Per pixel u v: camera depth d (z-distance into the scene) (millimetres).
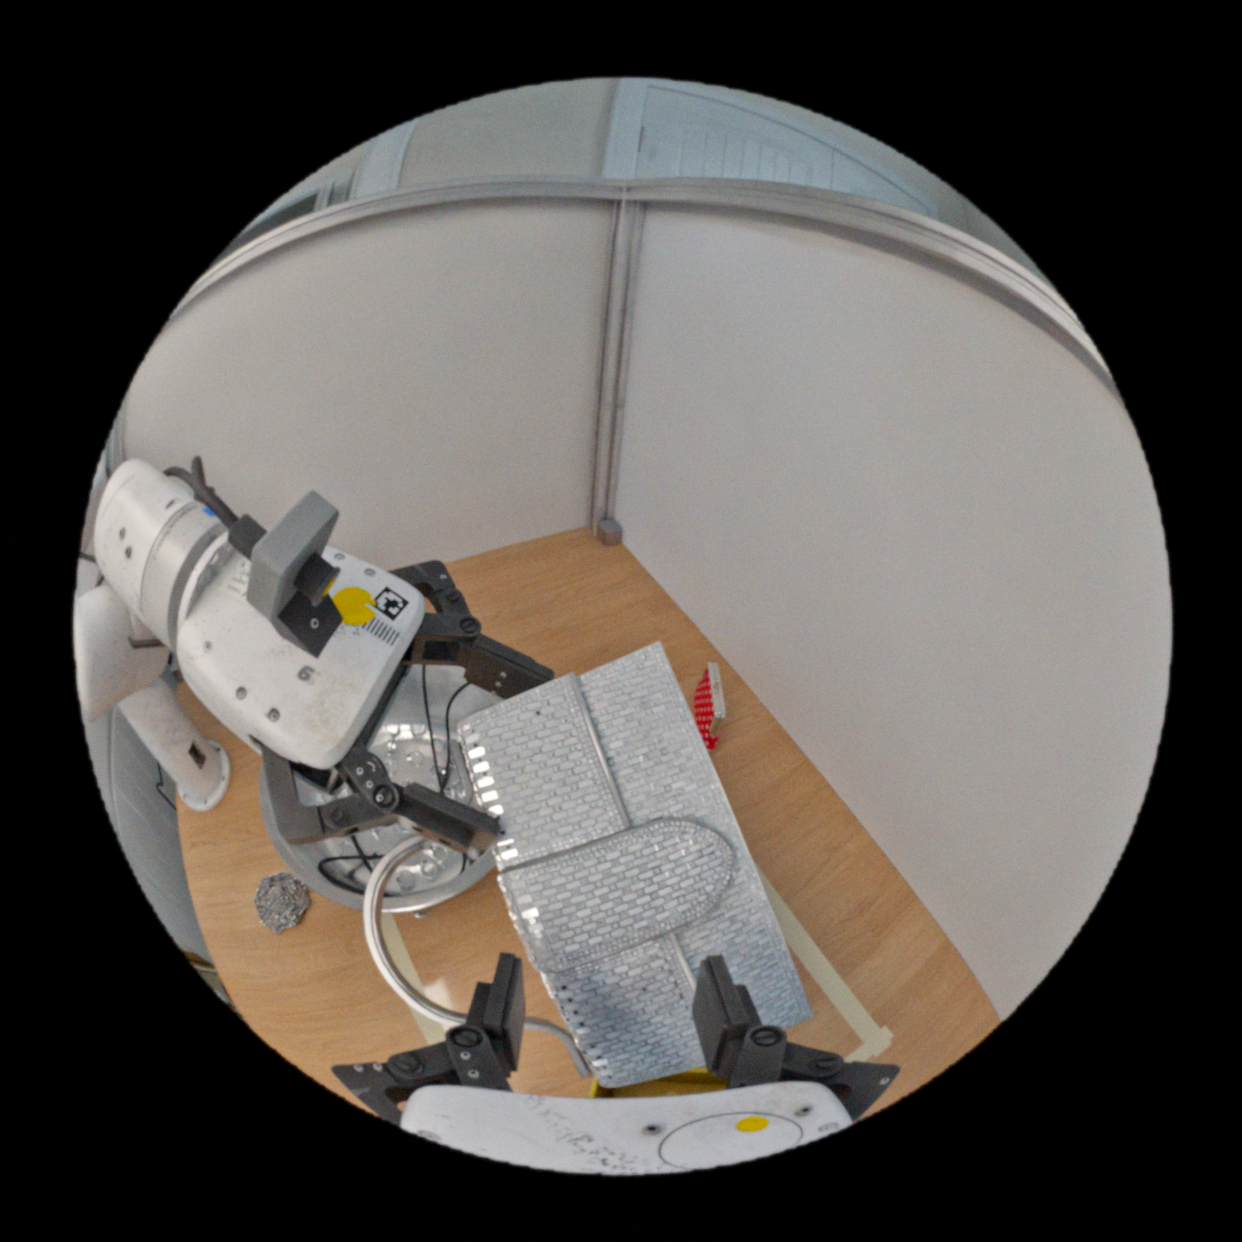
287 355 525
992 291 252
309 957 412
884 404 423
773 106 671
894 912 520
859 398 447
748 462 632
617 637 834
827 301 425
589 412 870
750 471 635
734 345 573
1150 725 199
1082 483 256
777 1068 86
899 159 907
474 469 834
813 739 674
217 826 497
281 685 167
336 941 439
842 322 422
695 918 193
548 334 728
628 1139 55
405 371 653
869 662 549
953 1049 317
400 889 505
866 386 433
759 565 679
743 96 619
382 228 466
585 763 218
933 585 442
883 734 553
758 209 424
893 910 523
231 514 140
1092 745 287
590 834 205
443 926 485
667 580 907
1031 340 243
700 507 756
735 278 520
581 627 843
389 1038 363
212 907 403
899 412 411
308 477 674
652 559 932
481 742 214
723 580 762
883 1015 411
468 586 891
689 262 573
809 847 595
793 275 445
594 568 953
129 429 375
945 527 409
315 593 157
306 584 155
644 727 236
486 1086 77
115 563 143
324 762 165
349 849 530
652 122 714
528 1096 71
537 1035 404
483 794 206
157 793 719
